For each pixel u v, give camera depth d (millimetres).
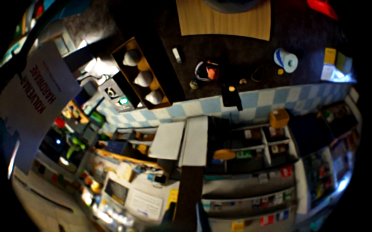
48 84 149
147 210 1366
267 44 204
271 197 817
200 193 936
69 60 233
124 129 2587
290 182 773
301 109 1084
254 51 237
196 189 984
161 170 1695
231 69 304
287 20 113
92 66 373
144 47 291
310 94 821
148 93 447
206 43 264
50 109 161
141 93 439
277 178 973
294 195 566
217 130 1880
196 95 413
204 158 1209
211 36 245
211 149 1923
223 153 1211
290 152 1007
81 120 1212
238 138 1841
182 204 909
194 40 264
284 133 1267
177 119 1933
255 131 1516
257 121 1572
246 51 247
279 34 162
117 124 2643
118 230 983
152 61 330
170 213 111
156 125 2223
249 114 1502
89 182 2047
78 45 288
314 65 146
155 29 253
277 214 520
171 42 280
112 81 355
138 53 287
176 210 874
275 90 1071
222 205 1110
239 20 178
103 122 2579
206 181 1520
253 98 1274
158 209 1353
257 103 1313
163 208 1361
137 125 2406
